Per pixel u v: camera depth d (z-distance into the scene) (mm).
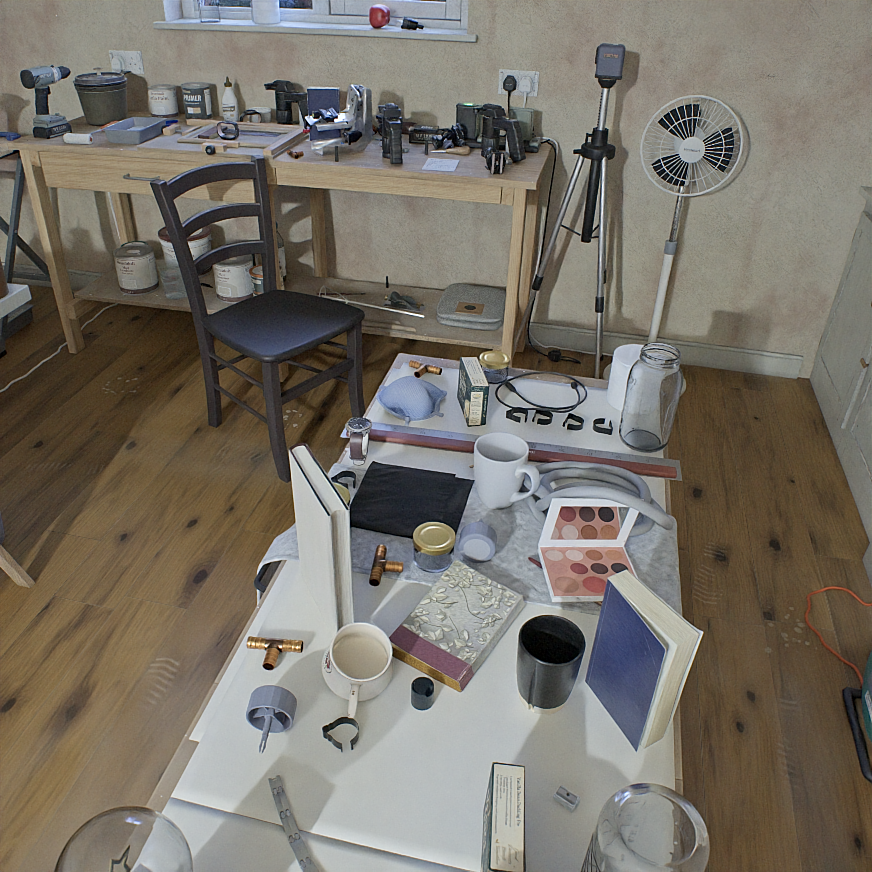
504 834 693
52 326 3367
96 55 3061
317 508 900
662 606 813
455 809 803
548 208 2892
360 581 1082
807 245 2859
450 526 1175
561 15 2627
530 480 1198
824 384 2874
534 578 1089
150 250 3057
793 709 1787
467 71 2796
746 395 3011
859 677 1859
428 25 2865
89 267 3633
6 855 1450
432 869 750
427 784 826
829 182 2722
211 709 899
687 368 3183
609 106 2754
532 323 3274
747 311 3049
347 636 948
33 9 3010
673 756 860
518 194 2405
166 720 1725
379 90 2902
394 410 1435
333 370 2496
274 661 945
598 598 1039
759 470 2592
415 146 2698
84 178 2703
